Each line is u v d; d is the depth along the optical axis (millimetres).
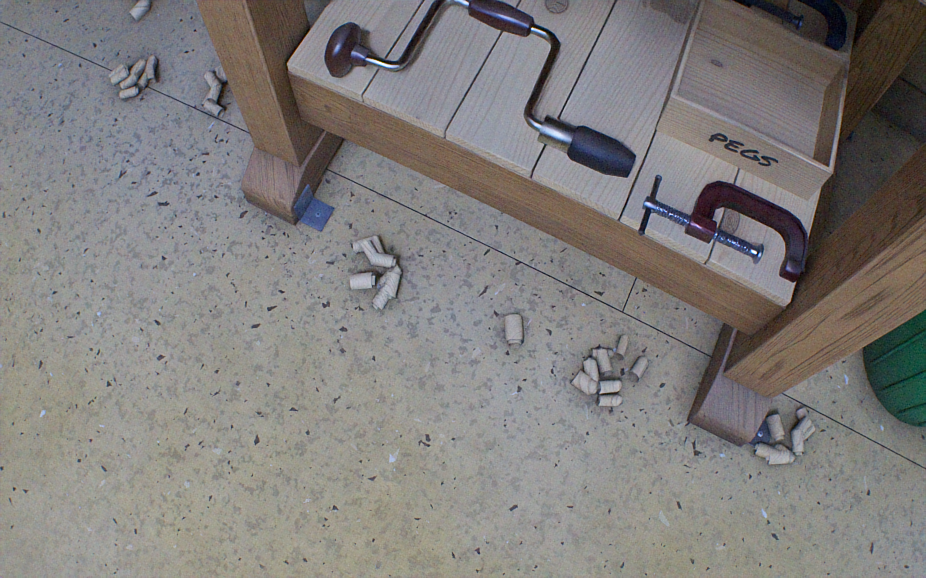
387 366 1044
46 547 941
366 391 1033
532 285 1087
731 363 940
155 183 1120
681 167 820
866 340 697
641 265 876
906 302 604
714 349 1066
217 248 1089
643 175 815
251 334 1052
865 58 905
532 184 834
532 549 975
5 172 1122
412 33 863
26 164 1127
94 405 1010
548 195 838
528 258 1099
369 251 1060
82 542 948
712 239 784
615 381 1016
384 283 1062
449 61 852
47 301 1055
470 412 1029
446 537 976
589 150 782
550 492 999
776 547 979
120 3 1233
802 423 1003
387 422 1021
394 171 1135
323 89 862
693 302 892
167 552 952
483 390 1039
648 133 832
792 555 976
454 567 964
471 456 1011
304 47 854
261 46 779
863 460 1019
